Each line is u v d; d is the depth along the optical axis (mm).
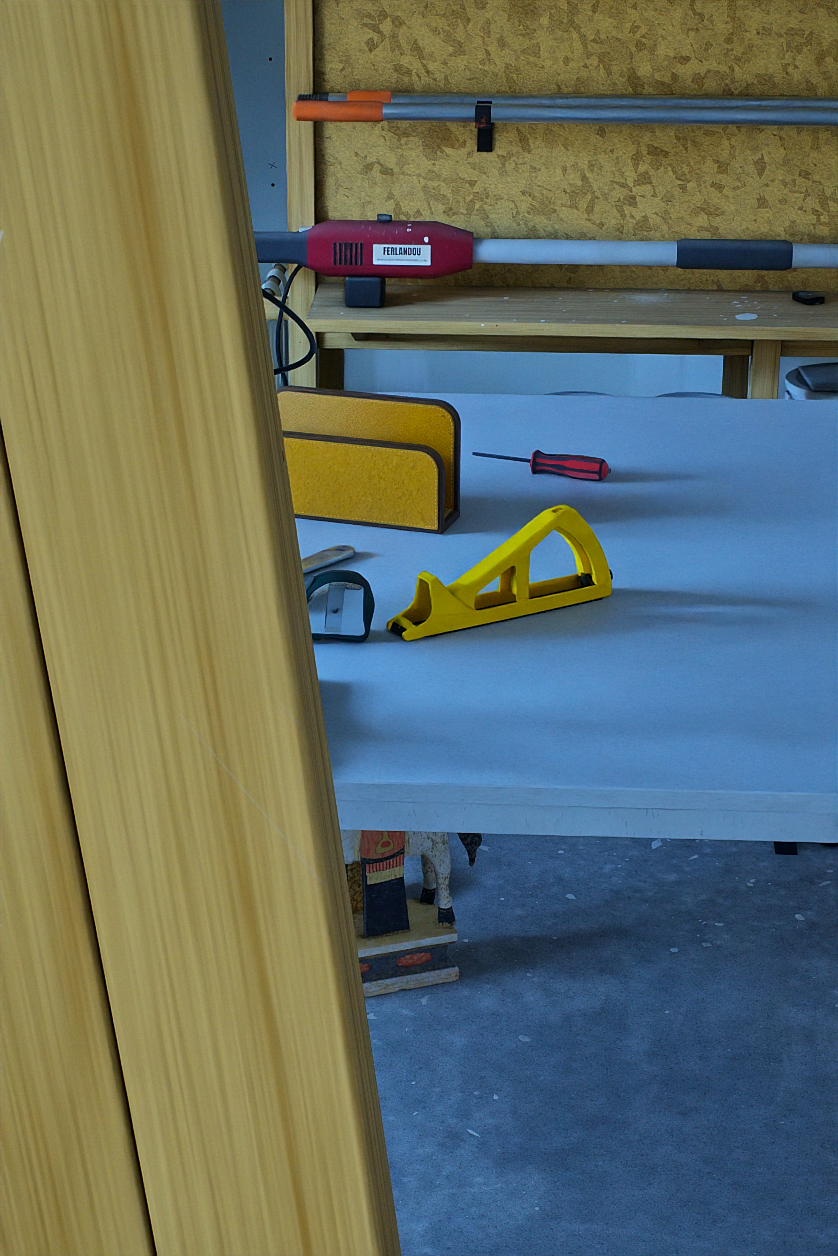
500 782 2131
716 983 3385
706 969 3422
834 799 2113
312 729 448
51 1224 478
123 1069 464
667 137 3828
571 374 5622
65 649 433
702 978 3398
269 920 450
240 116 5446
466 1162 2965
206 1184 472
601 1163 2965
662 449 3091
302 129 3839
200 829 444
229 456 418
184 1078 464
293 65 3803
